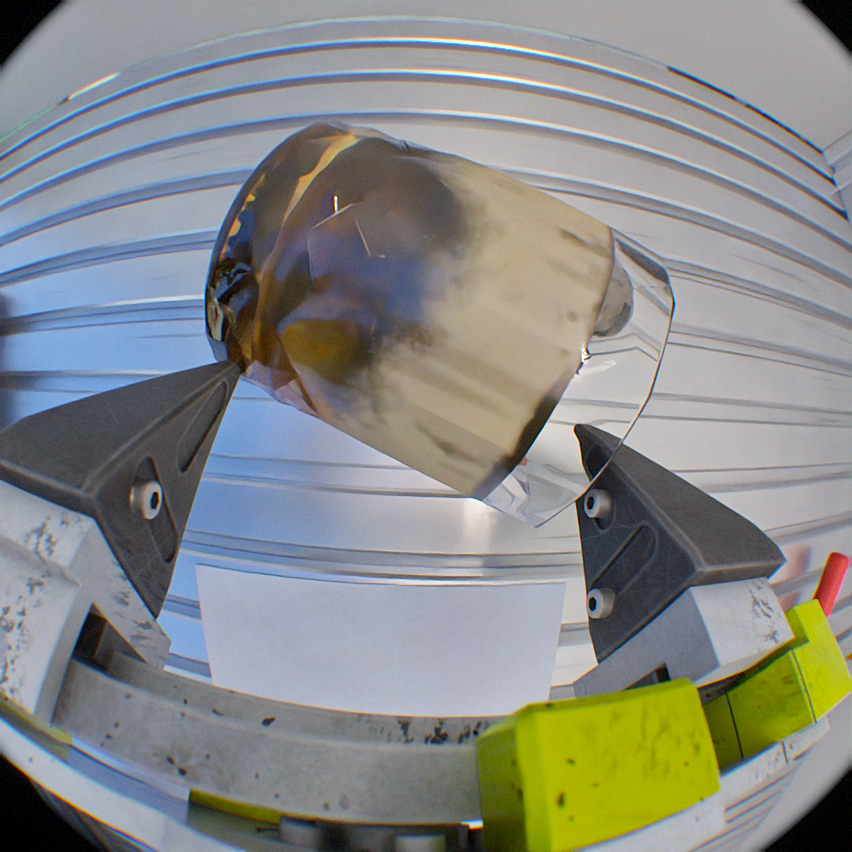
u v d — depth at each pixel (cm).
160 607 5.6
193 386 7.2
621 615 6.4
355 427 8.9
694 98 16.4
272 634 14.0
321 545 14.4
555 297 6.9
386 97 15.4
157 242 15.2
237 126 15.4
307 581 14.2
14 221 14.4
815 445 15.5
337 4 14.6
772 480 16.5
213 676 13.7
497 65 15.8
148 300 14.6
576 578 14.7
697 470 15.1
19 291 14.2
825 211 16.5
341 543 14.4
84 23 9.1
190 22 13.3
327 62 15.5
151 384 6.8
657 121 16.6
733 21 10.4
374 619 14.2
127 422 5.2
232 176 15.5
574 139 16.4
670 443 15.1
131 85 15.1
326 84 15.4
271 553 15.4
